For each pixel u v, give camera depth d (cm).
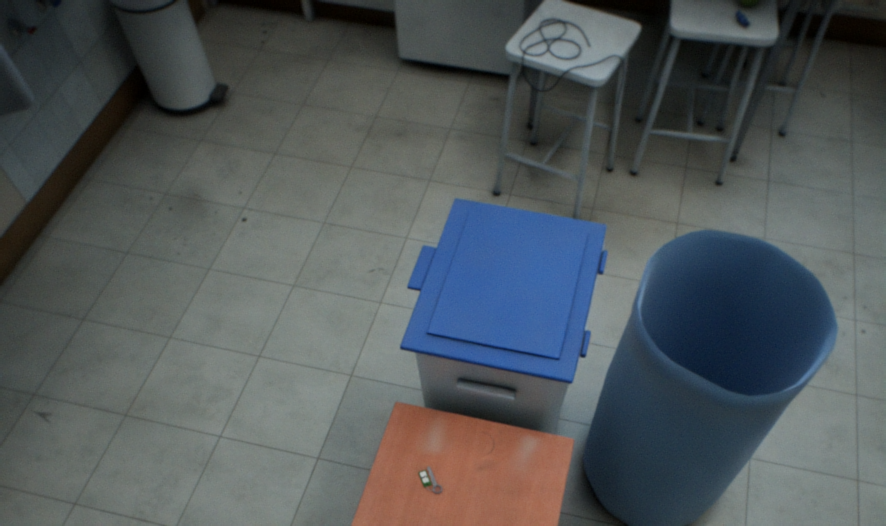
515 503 117.2
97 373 186.2
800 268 121.8
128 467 172.6
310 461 173.7
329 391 183.7
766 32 181.8
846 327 194.5
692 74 249.2
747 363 145.7
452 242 127.5
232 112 238.2
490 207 131.8
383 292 200.1
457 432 123.8
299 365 187.7
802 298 123.7
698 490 140.1
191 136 232.2
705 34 182.0
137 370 186.7
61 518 166.0
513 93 188.9
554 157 227.9
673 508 148.7
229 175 223.2
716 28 182.6
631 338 123.0
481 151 229.2
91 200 217.5
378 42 257.7
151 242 209.1
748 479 171.7
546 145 230.7
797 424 179.3
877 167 226.0
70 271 203.4
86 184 221.0
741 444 123.5
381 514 116.1
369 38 258.9
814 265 205.6
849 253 207.9
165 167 224.9
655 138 232.5
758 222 214.0
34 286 200.6
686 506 148.4
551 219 130.4
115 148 229.2
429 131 233.9
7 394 182.8
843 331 193.8
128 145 229.9
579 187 201.9
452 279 122.5
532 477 119.5
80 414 180.0
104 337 191.9
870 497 169.4
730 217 215.0
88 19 211.2
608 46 178.6
